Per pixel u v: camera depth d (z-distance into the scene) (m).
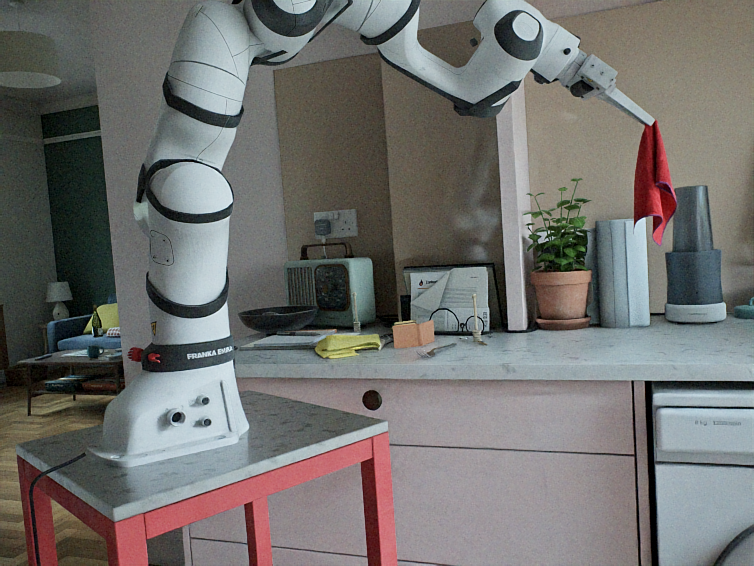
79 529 2.869
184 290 0.915
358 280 1.907
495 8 1.141
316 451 0.892
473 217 1.833
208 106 0.924
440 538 1.371
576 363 1.230
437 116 1.842
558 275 1.607
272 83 2.165
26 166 6.994
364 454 0.952
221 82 0.933
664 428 1.154
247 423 0.995
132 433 0.870
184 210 0.846
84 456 0.875
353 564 1.446
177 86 0.925
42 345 7.094
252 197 2.228
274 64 1.074
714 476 1.147
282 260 2.210
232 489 0.809
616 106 1.221
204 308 0.918
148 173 0.902
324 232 2.100
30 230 7.010
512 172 1.628
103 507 0.731
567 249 1.636
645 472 1.221
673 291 1.616
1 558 2.635
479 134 1.807
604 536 1.257
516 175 1.632
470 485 1.339
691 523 1.167
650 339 1.424
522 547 1.313
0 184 6.689
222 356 0.947
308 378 1.443
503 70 1.113
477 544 1.345
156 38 2.302
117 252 2.441
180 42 0.939
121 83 2.369
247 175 2.227
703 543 1.163
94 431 1.034
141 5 2.311
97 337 6.139
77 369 7.096
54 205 7.237
